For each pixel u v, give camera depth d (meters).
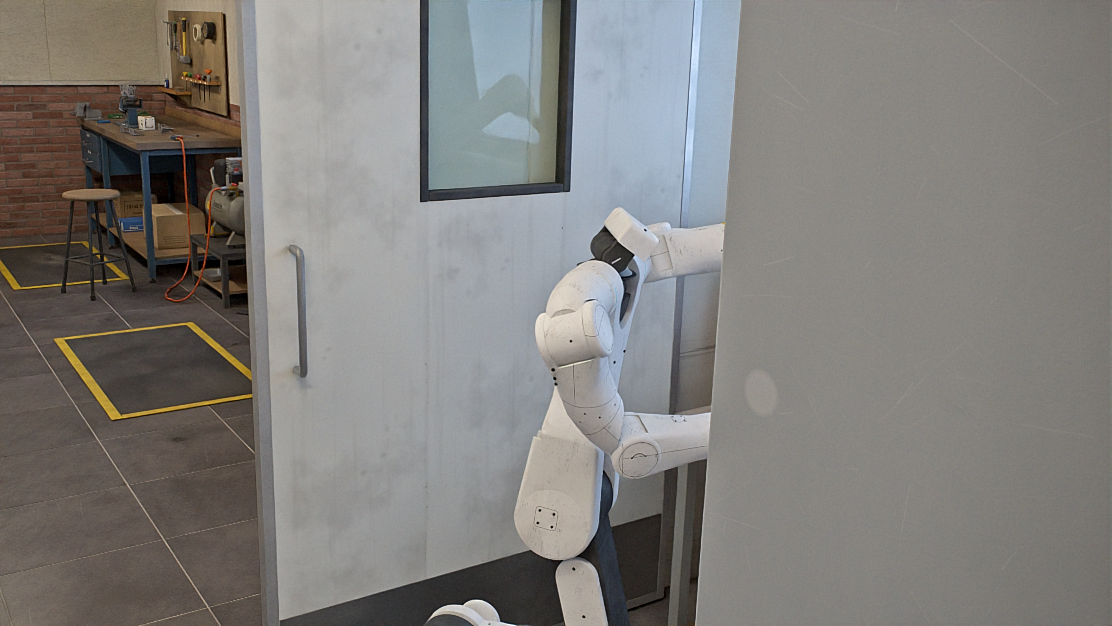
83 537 3.569
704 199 3.084
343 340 2.486
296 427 2.471
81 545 3.516
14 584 3.265
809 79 0.249
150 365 5.303
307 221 2.369
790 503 0.270
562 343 1.711
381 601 2.714
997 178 0.211
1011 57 0.206
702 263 2.124
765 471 0.276
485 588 2.892
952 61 0.217
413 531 2.720
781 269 0.263
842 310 0.249
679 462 1.880
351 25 2.320
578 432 1.948
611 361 1.934
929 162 0.224
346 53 2.329
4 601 3.173
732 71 3.030
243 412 4.734
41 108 8.082
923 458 0.234
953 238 0.221
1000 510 0.220
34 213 8.225
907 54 0.225
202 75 7.314
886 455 0.243
